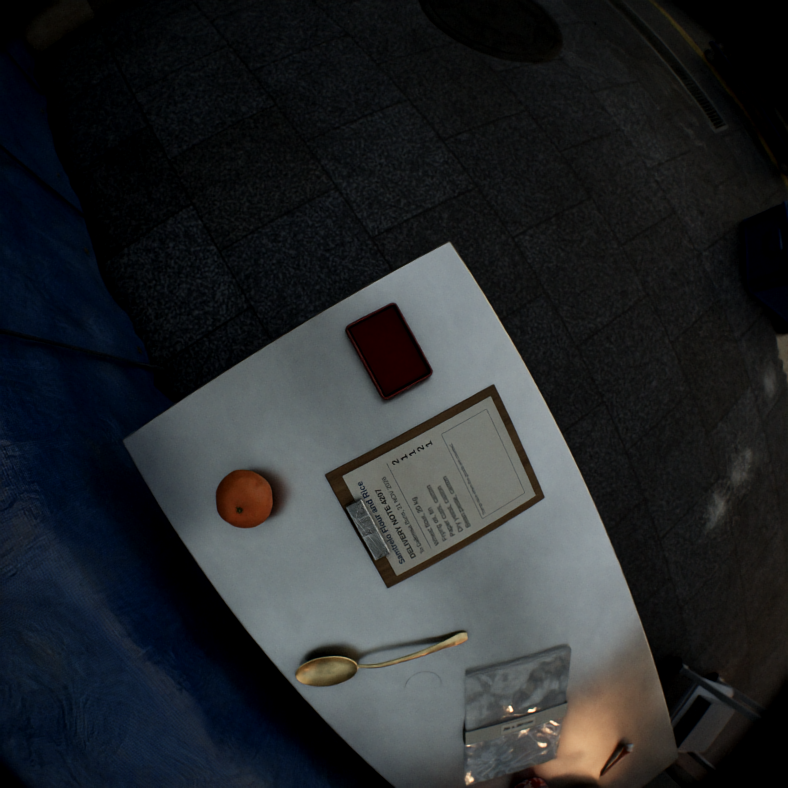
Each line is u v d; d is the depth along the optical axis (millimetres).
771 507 1466
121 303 1256
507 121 1360
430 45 1342
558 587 591
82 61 1228
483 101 1354
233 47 1283
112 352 968
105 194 1249
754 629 1471
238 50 1284
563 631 592
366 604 569
